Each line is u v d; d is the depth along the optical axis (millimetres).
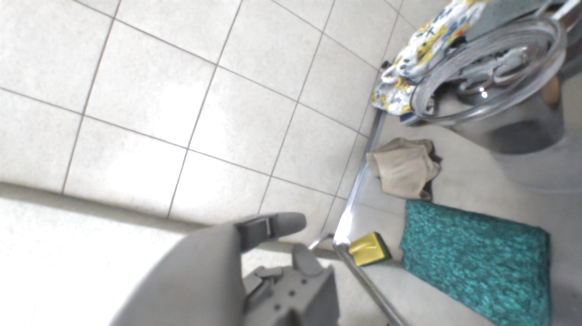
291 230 117
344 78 472
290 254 439
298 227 119
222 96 388
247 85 401
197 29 352
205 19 353
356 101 494
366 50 480
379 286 267
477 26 218
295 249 102
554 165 135
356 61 476
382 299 253
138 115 344
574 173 124
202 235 66
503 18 199
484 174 183
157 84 346
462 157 212
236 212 438
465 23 208
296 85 435
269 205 462
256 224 103
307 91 447
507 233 136
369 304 565
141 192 366
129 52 322
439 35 240
